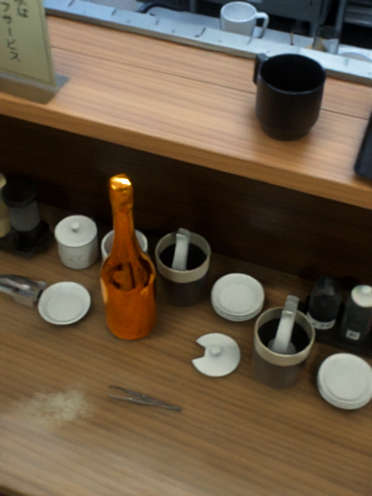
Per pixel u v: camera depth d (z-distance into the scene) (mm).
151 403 1151
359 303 1158
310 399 1165
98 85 1092
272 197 1205
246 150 1000
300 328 1173
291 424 1137
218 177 1216
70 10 1200
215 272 1331
